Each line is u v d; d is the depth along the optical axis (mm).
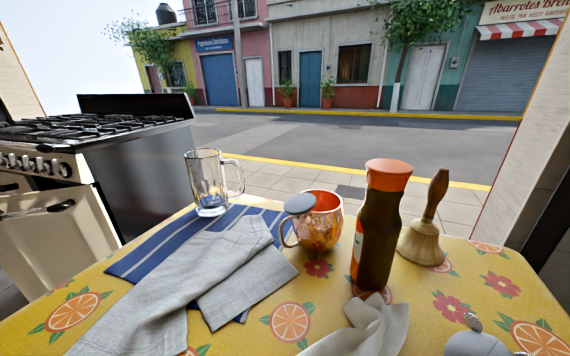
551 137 621
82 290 324
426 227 355
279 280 331
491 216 855
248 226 451
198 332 266
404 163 258
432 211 346
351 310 273
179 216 504
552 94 644
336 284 325
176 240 424
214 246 389
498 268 347
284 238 422
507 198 774
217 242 399
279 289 319
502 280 326
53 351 249
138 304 298
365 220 274
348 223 466
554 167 618
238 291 314
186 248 399
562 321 269
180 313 285
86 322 280
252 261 367
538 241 642
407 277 334
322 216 338
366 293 310
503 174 822
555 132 610
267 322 275
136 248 404
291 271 346
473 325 227
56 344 256
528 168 693
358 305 270
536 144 676
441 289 314
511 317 275
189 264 361
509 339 252
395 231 265
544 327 263
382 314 250
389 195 249
